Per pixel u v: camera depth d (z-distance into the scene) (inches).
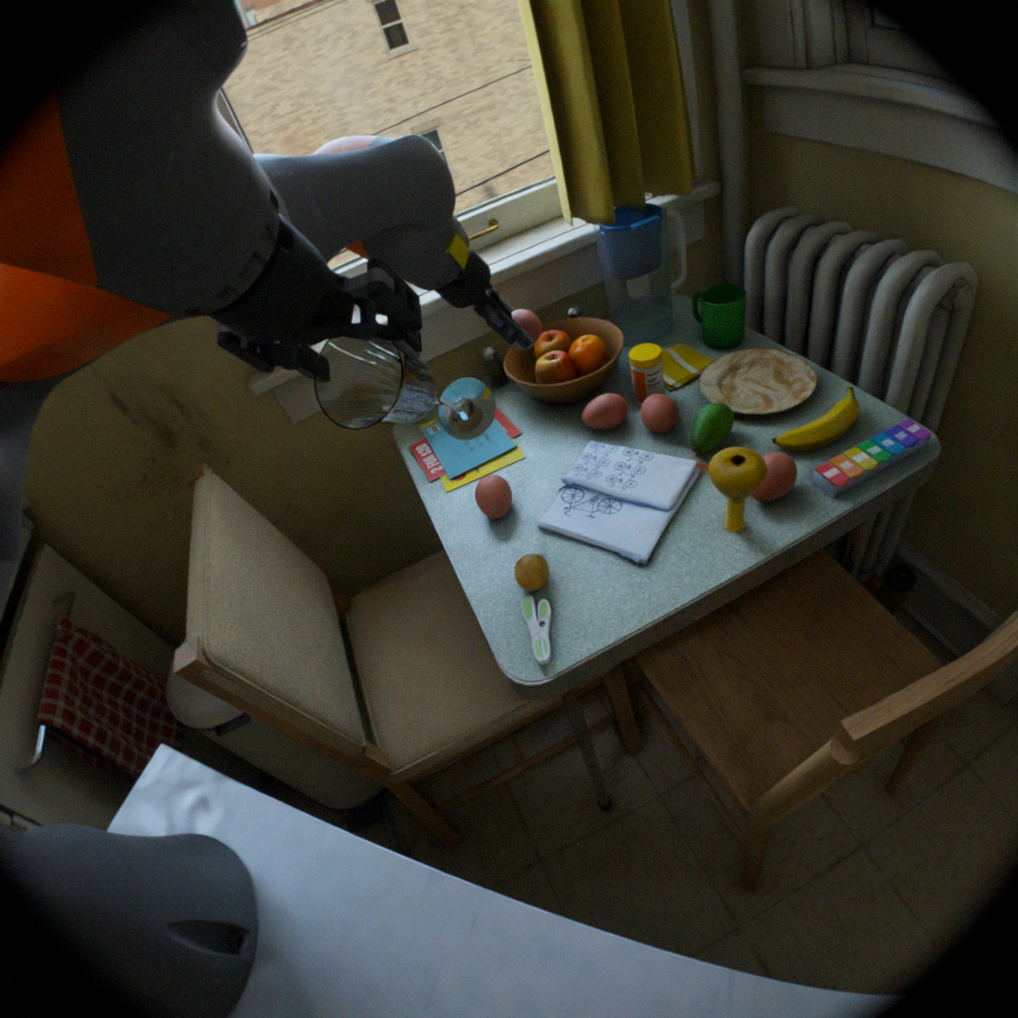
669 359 39.61
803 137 37.57
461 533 33.83
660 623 26.44
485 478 33.28
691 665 36.15
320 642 35.01
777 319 41.81
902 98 27.69
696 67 37.91
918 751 35.55
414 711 37.80
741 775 30.67
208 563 28.49
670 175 38.09
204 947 18.39
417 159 21.12
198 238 9.14
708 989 15.72
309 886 21.23
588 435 37.06
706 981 15.90
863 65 32.83
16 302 11.03
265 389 39.05
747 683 34.28
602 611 27.38
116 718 35.03
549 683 25.82
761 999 15.06
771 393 34.84
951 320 31.91
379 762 34.40
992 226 28.43
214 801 24.94
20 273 10.85
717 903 40.06
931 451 28.46
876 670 32.38
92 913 14.72
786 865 40.47
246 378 39.90
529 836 47.48
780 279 39.42
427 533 56.21
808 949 35.98
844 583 37.00
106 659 36.00
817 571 38.23
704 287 50.92
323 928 19.94
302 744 42.88
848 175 36.51
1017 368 31.42
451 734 36.20
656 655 37.31
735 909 39.41
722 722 33.07
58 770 30.40
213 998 17.67
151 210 8.03
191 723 37.86
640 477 32.30
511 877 45.46
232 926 19.79
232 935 19.98
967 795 39.34
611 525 30.45
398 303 14.09
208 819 24.35
